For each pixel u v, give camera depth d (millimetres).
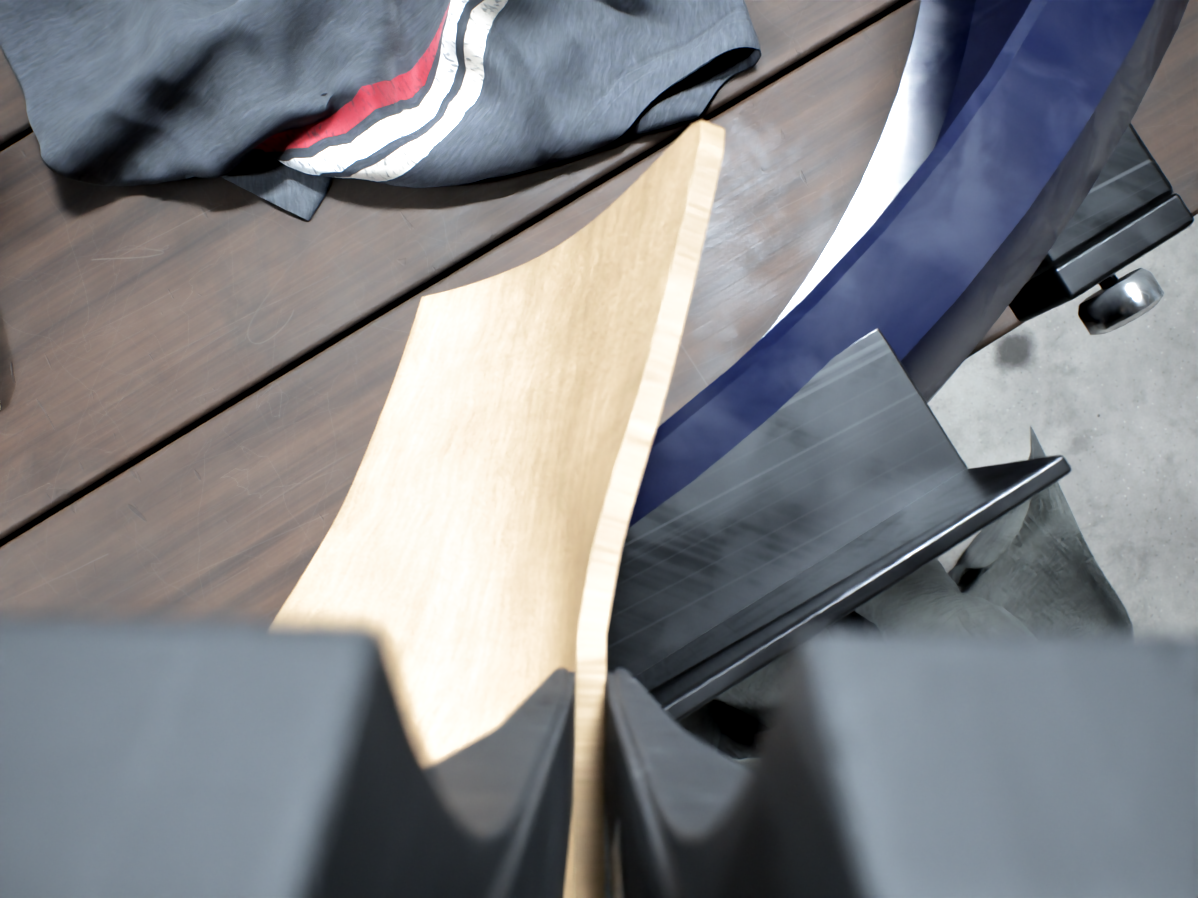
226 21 396
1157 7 245
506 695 184
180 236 439
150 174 428
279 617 228
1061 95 239
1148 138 450
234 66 405
